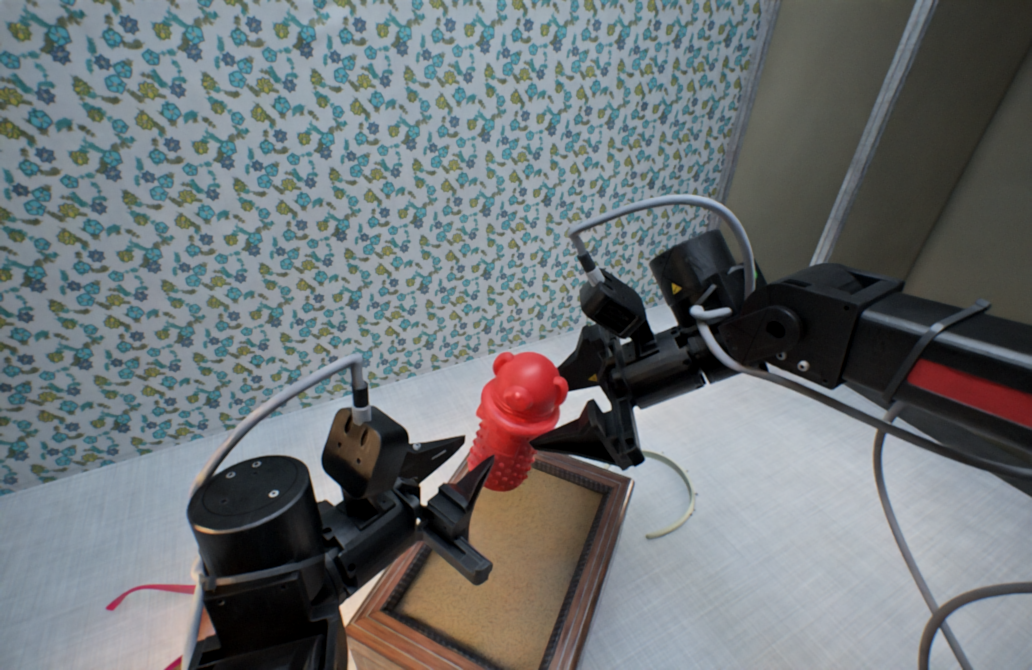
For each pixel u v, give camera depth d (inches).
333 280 29.83
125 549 24.77
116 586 23.20
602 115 32.62
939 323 10.08
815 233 58.92
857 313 11.00
